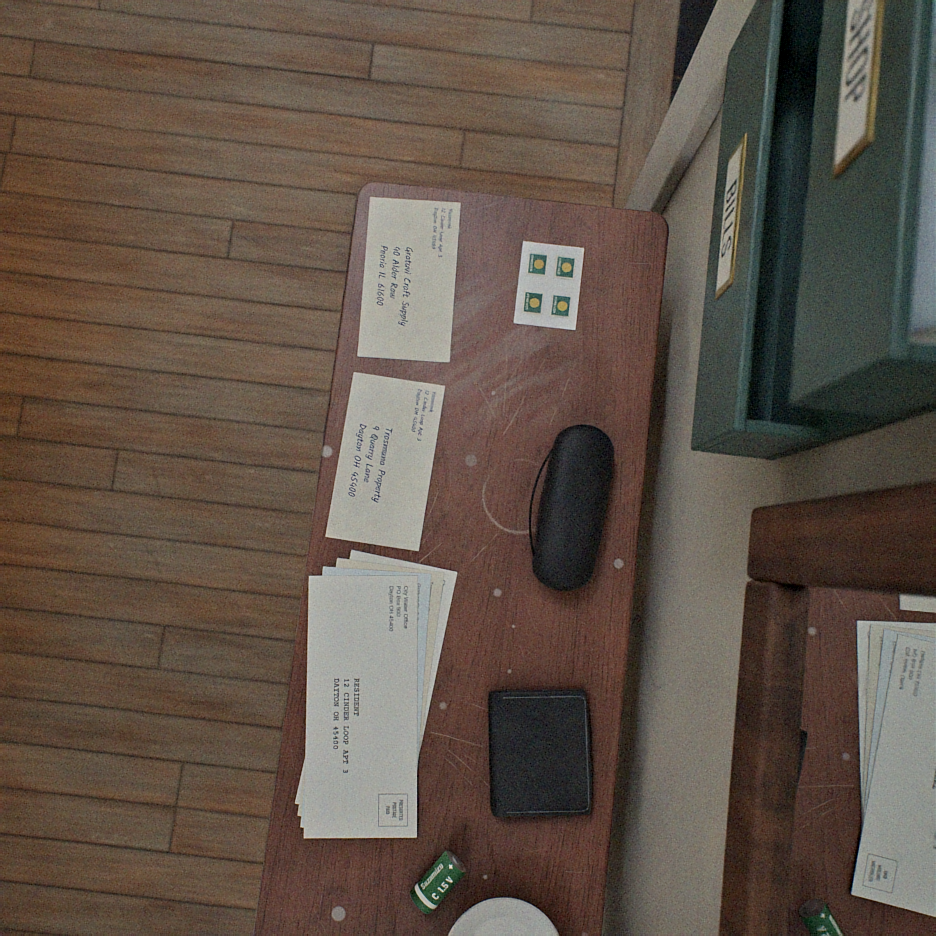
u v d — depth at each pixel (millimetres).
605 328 800
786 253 536
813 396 346
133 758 1534
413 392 792
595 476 747
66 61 1678
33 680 1549
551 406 792
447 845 749
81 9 1690
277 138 1661
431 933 742
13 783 1530
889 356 281
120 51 1680
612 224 811
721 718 579
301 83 1673
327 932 742
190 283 1629
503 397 793
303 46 1681
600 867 747
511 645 768
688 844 622
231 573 1570
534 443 788
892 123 300
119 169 1654
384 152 1657
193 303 1625
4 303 1626
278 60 1678
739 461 606
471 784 755
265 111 1667
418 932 742
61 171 1654
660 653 775
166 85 1673
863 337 301
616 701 762
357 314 801
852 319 312
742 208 478
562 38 1682
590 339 798
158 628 1559
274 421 1600
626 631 769
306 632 770
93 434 1598
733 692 561
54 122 1665
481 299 803
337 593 768
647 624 843
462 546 778
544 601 772
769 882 435
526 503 782
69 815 1524
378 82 1673
